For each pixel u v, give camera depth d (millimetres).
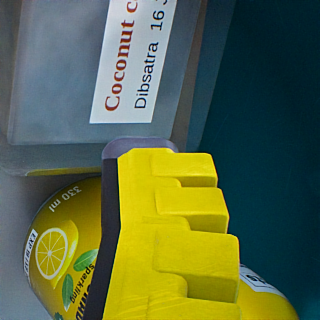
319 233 280
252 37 298
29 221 260
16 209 254
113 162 108
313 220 282
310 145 277
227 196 335
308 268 290
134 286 80
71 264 218
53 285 226
